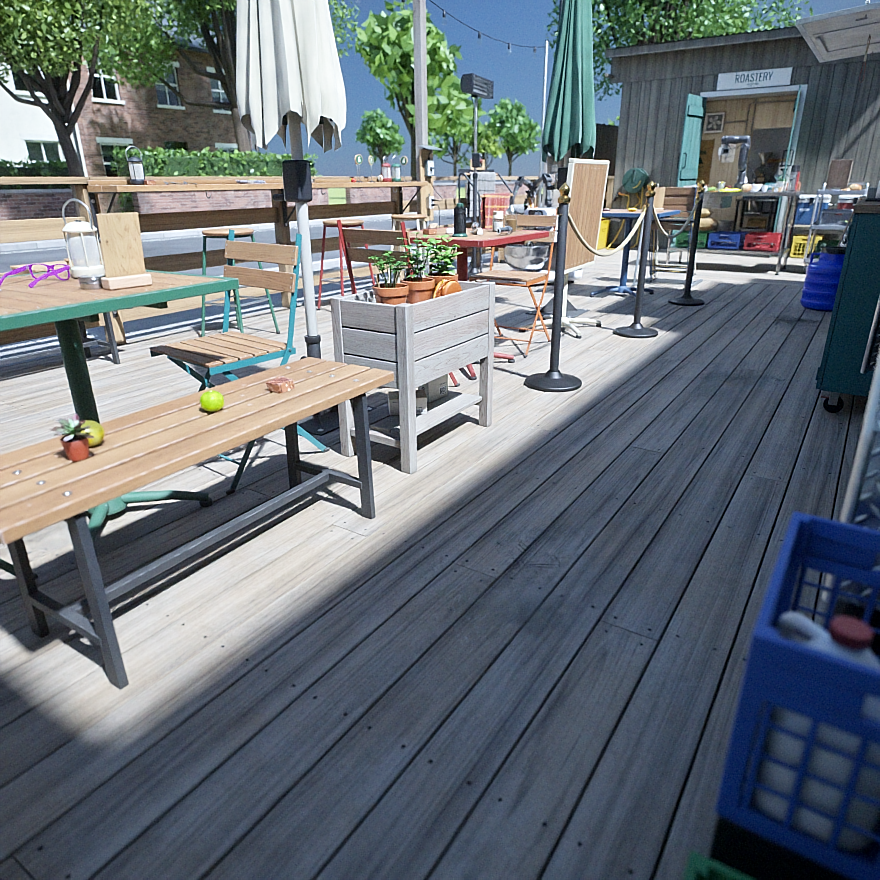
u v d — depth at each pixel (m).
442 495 2.202
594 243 4.592
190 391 3.334
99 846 1.047
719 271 7.406
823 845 0.721
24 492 1.234
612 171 11.425
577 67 4.431
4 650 1.490
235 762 1.196
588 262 4.584
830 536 0.910
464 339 2.499
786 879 0.758
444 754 1.209
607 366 3.697
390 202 6.396
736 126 11.401
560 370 3.629
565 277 4.475
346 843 1.048
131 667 1.434
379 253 2.956
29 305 1.526
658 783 1.145
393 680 1.389
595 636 1.515
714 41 8.398
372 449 2.587
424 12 5.986
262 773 1.173
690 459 2.465
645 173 9.576
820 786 0.711
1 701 1.343
